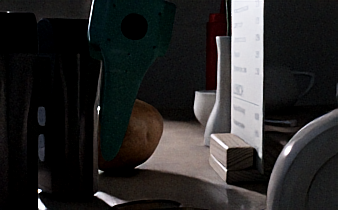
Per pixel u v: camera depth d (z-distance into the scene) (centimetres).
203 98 93.7
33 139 43.0
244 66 63.7
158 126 63.7
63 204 48.8
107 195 52.4
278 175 29.0
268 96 122.4
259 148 56.3
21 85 42.5
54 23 51.5
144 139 61.3
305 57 189.5
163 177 60.6
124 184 57.1
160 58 184.0
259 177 57.6
